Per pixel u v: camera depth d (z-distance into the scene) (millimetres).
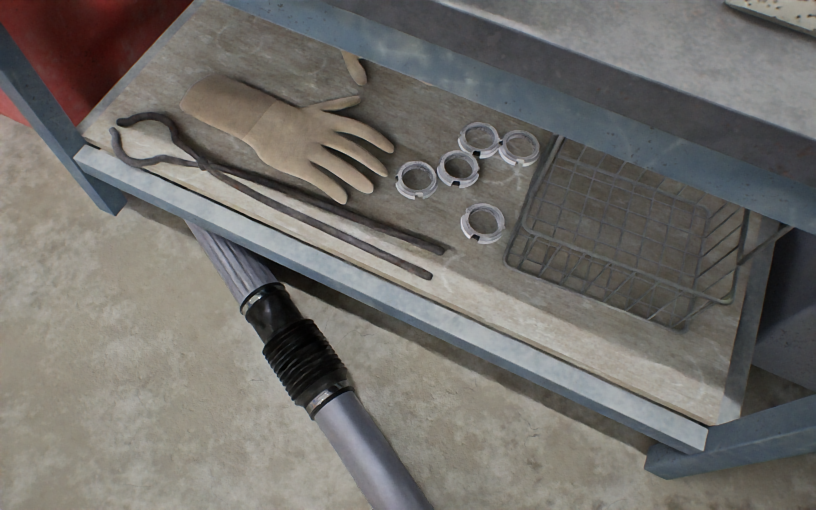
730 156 301
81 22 856
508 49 307
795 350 790
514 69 316
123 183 789
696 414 660
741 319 730
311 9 352
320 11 350
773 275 841
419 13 314
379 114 833
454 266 730
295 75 859
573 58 293
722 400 683
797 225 322
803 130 272
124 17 929
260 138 784
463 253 739
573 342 692
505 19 297
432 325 711
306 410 766
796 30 301
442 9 304
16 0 747
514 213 768
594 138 336
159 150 790
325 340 797
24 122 996
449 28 313
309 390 749
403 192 767
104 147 797
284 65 867
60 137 763
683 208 782
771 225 794
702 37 297
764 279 756
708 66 288
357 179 757
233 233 757
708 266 744
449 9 302
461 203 772
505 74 326
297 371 765
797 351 790
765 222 795
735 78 285
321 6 346
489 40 308
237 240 773
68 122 764
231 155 791
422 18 315
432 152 807
